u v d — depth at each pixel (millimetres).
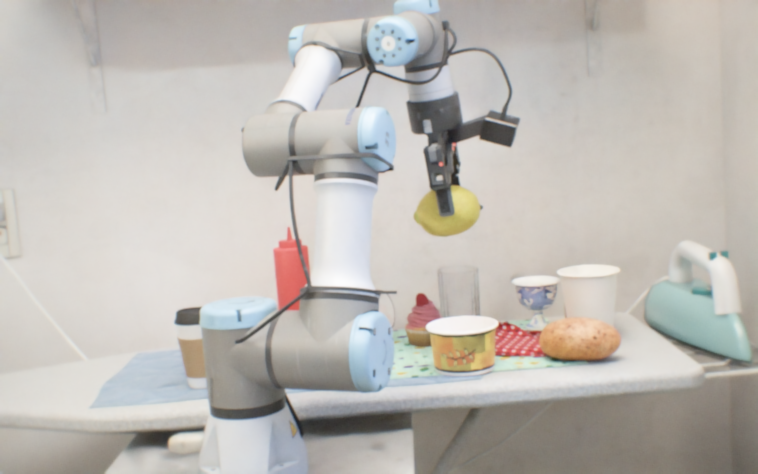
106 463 1685
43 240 1634
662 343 1405
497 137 1338
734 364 1338
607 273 1458
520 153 1636
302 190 1634
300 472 1127
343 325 1053
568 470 1707
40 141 1614
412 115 1362
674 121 1635
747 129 1535
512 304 1667
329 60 1262
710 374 1302
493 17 1607
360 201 1096
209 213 1635
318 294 1065
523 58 1616
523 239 1654
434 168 1333
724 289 1363
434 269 1657
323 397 1262
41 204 1626
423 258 1654
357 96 1617
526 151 1635
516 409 1691
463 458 1699
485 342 1305
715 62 1625
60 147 1616
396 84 1616
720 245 1664
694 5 1612
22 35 1592
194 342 1320
